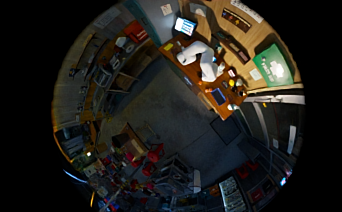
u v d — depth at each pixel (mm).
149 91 1872
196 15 338
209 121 1760
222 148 1791
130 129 1245
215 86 823
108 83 1063
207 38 622
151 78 1823
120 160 1373
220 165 1859
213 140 1801
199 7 200
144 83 1865
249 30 146
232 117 1663
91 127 2307
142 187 1530
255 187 748
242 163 1737
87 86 797
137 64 1573
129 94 1970
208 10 199
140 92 1911
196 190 1307
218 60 766
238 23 153
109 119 2042
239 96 732
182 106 1805
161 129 1951
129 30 561
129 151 1333
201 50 370
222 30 361
